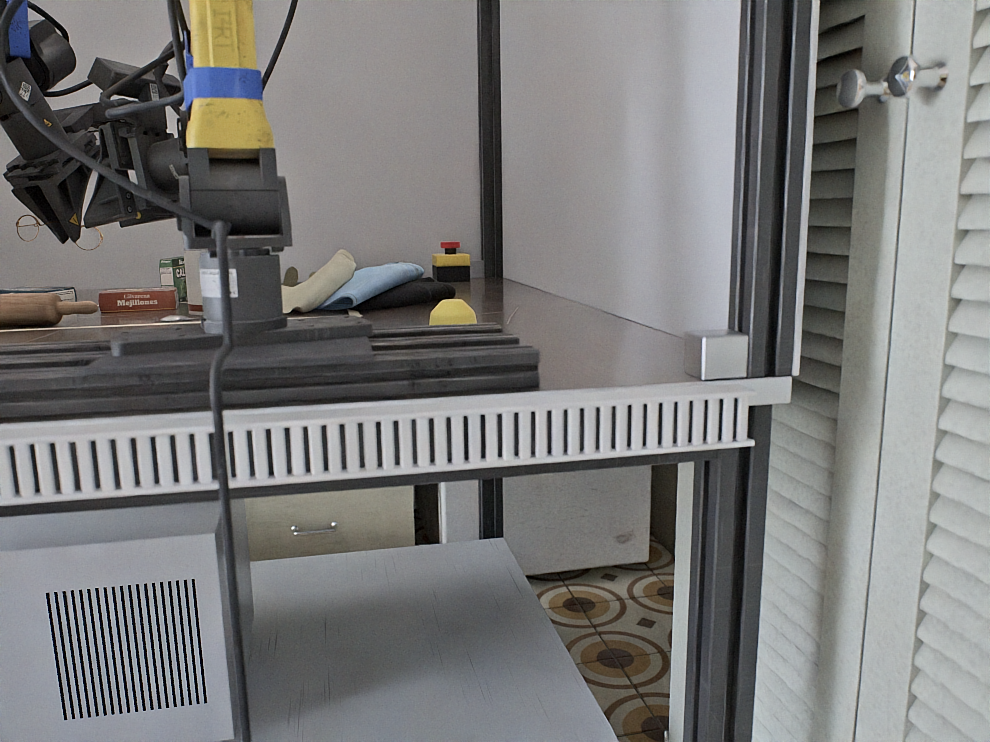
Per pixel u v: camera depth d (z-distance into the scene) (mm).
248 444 544
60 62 926
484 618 1430
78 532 1050
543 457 588
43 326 1026
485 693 1205
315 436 550
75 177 959
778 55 599
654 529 2361
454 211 1688
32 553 1000
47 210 947
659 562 2191
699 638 730
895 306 664
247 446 544
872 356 696
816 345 786
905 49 634
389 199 1655
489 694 1202
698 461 704
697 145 795
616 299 1042
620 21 975
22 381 542
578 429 590
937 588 648
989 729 597
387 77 1609
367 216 1652
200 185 607
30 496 518
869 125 682
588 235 1138
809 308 802
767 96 604
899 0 637
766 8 591
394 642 1354
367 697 1199
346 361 571
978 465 590
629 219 983
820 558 795
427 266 1698
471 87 1647
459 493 1947
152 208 880
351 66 1591
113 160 851
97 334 946
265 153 620
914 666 669
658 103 880
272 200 626
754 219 623
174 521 1085
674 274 865
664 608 1936
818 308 789
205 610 1061
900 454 667
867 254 694
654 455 652
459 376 609
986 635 592
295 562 1672
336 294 1148
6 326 1032
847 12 705
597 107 1072
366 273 1177
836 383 754
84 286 1563
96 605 1029
